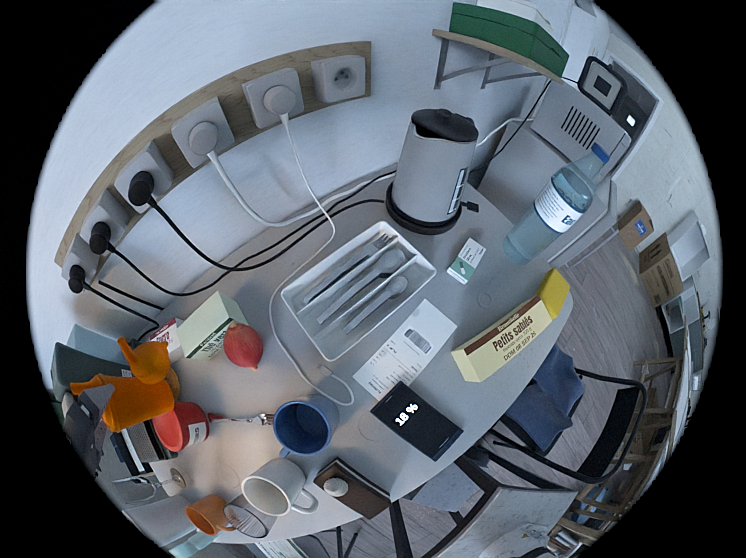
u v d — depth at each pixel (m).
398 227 0.452
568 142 0.420
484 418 0.289
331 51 0.205
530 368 0.324
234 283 0.390
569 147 0.428
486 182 0.830
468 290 0.394
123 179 0.115
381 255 0.389
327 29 0.173
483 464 0.598
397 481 0.243
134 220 0.187
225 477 0.211
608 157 0.143
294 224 0.453
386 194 0.463
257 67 0.169
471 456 0.657
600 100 0.235
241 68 0.158
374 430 0.287
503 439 0.530
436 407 0.303
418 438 0.273
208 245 0.369
